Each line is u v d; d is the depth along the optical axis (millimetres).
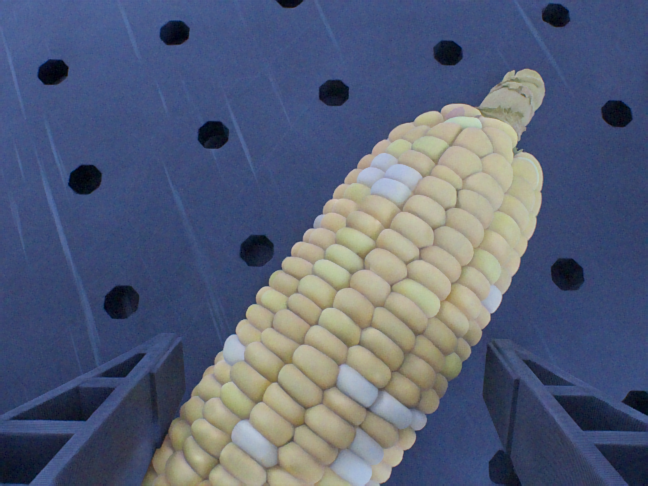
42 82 216
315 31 220
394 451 105
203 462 98
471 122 120
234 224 195
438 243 106
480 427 176
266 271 190
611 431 80
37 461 79
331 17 222
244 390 100
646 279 192
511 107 132
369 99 211
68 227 194
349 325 101
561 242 195
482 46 219
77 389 93
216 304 187
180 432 105
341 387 99
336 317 101
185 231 194
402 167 114
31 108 208
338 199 127
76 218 195
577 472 75
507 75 143
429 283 104
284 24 220
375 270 105
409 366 102
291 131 206
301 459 95
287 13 222
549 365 103
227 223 195
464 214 107
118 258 191
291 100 210
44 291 187
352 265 107
